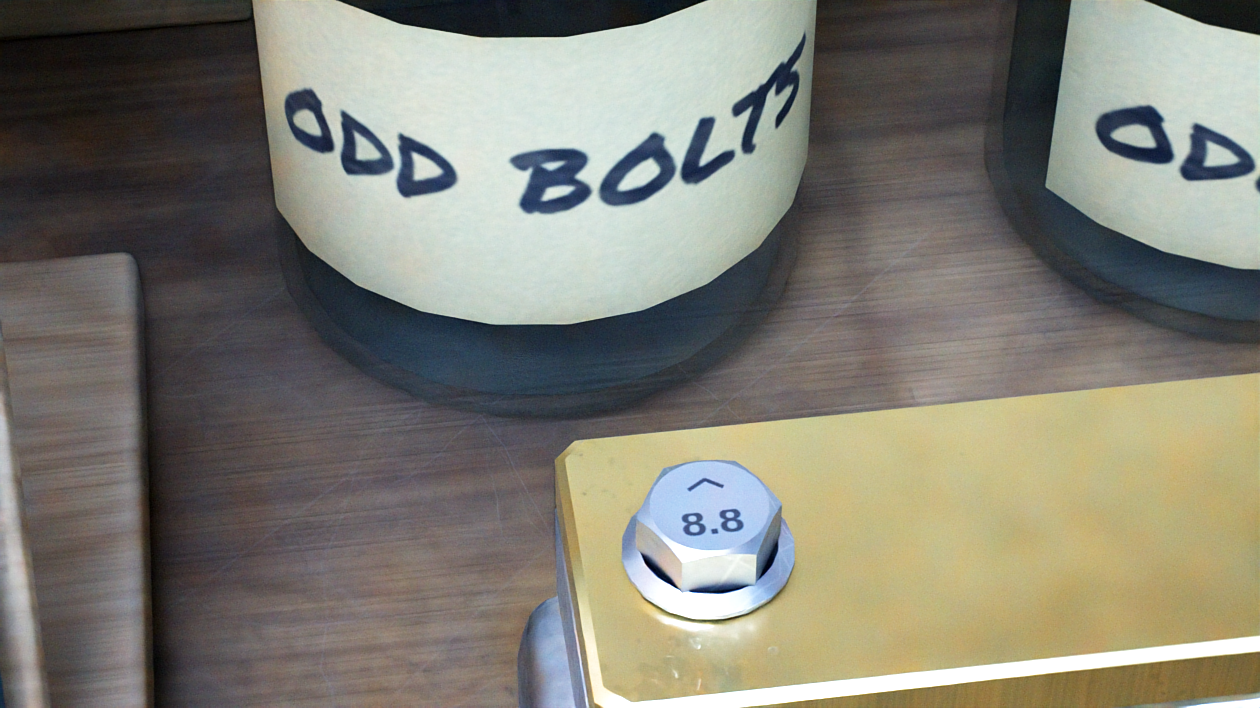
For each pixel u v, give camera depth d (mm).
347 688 379
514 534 399
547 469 407
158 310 431
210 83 469
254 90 467
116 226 444
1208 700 295
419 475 407
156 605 390
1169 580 295
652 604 292
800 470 305
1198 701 295
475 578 393
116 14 474
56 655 368
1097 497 303
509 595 391
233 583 392
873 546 298
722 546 288
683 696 284
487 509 402
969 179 452
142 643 371
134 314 414
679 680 285
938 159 455
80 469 391
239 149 457
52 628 371
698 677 286
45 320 412
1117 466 306
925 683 286
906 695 287
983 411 312
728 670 286
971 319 429
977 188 450
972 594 293
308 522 400
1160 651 288
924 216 446
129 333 410
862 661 287
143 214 446
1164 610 292
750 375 421
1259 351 424
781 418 415
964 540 298
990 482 304
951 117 463
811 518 301
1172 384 315
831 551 297
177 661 383
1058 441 309
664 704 283
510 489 405
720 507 291
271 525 400
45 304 414
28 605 336
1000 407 312
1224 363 423
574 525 300
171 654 384
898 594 293
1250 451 308
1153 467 306
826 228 444
